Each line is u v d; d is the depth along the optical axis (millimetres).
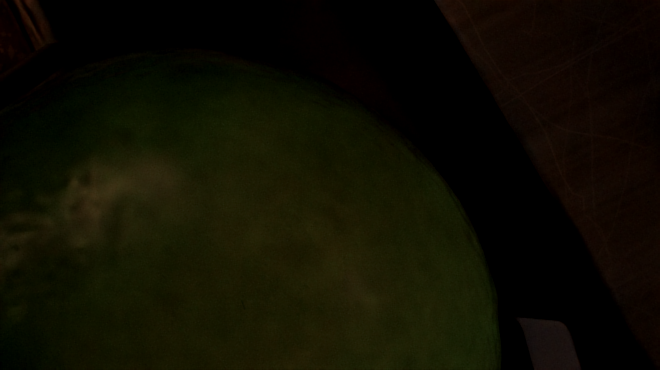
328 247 112
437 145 755
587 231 309
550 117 299
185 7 615
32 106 122
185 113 116
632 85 294
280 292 109
